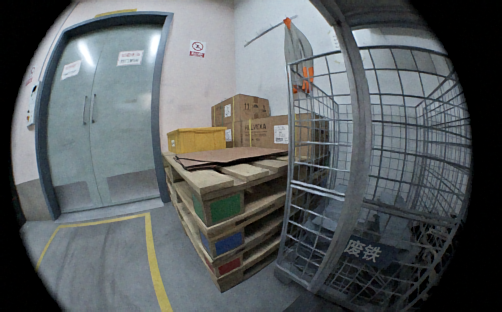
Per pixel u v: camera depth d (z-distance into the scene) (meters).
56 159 0.460
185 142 0.788
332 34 0.534
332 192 0.275
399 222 0.220
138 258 0.494
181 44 1.039
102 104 0.796
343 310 0.118
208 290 0.400
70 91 0.460
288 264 0.448
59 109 0.401
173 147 0.954
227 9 1.198
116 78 0.824
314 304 0.174
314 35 0.648
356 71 0.127
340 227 0.181
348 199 0.170
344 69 0.586
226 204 0.331
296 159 0.555
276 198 0.459
